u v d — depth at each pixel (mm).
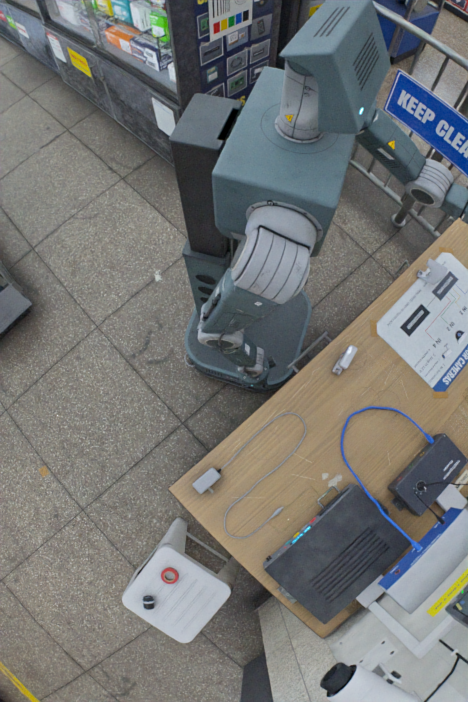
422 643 642
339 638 922
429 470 1028
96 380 1947
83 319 2014
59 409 1916
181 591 1331
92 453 1872
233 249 1150
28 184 2204
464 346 1159
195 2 1130
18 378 1948
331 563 966
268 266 631
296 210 644
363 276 2066
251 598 1727
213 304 813
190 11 1158
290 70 514
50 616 1686
